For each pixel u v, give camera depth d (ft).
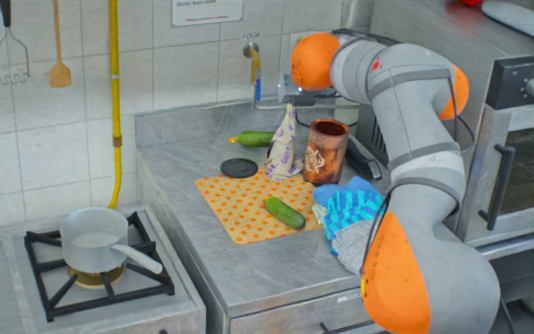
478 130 6.403
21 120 7.045
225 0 7.270
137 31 7.075
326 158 6.996
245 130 8.029
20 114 7.011
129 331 5.684
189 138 7.798
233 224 6.608
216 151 7.640
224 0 7.266
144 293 5.885
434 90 4.859
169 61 7.364
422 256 4.290
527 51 6.261
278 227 6.613
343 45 5.616
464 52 6.390
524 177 7.357
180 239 6.664
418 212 4.451
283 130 7.113
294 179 7.274
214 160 7.494
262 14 7.514
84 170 7.585
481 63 6.212
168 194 6.950
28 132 7.134
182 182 7.131
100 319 5.729
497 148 6.322
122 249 5.719
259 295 5.876
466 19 6.796
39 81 6.927
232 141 7.774
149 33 7.134
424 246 4.331
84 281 6.058
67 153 7.413
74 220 6.161
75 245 5.789
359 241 6.331
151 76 7.367
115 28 6.811
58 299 5.693
